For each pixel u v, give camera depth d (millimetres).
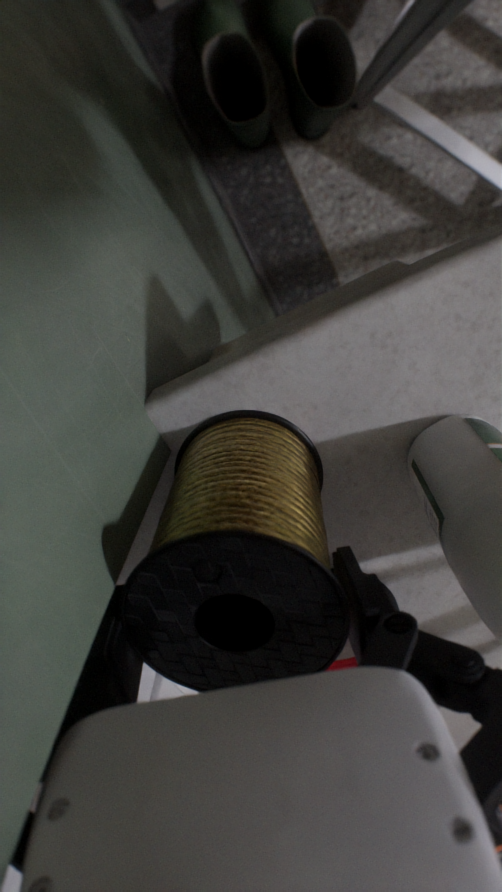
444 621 301
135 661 176
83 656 134
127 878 80
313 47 735
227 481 183
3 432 140
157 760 106
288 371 227
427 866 77
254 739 108
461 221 1034
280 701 119
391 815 87
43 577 133
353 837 83
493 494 173
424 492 212
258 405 236
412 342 219
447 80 903
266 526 160
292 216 1044
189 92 932
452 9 396
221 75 759
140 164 442
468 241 213
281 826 87
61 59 336
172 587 159
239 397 234
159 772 102
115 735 115
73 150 287
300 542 162
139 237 346
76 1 471
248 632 181
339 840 83
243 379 230
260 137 870
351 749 102
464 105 924
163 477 257
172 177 571
